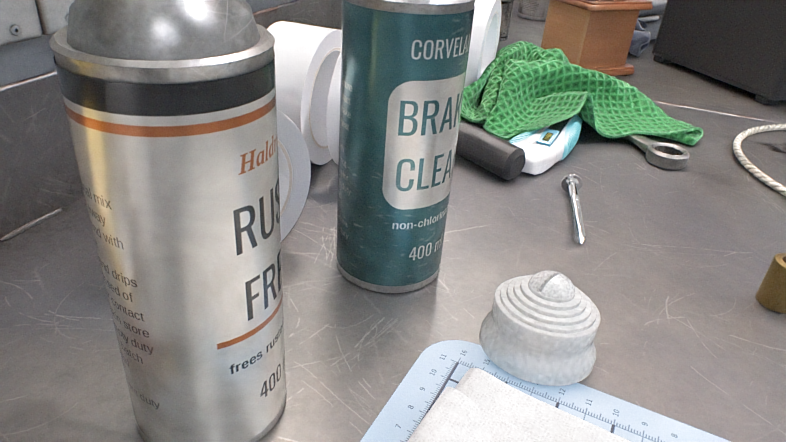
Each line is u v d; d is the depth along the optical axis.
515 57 0.646
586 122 0.568
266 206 0.202
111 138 0.168
